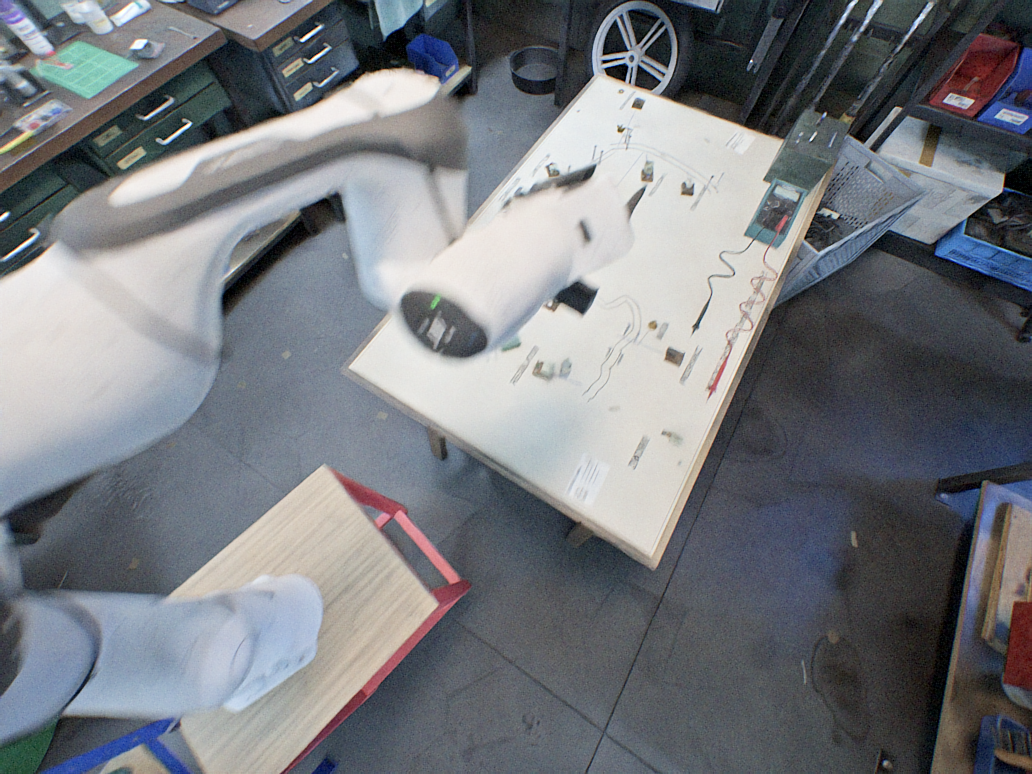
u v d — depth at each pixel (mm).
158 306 224
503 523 1548
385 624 783
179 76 1326
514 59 2566
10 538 1461
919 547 1495
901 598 1431
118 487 1622
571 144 1204
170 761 953
